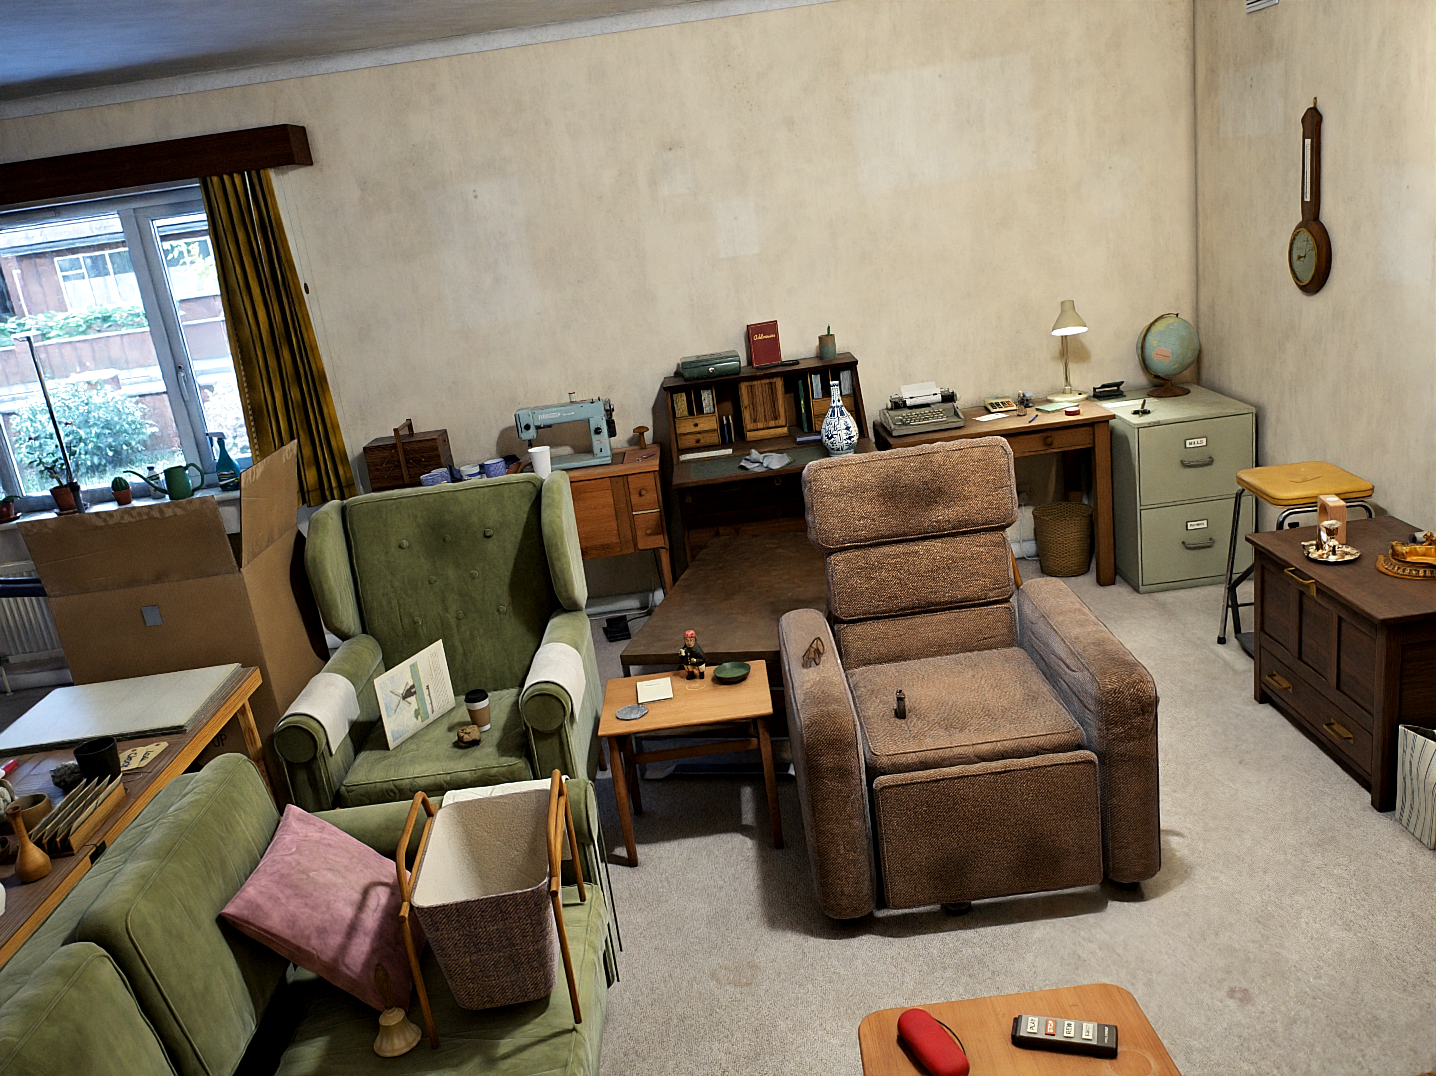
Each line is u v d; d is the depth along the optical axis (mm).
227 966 2011
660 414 5127
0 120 4729
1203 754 3472
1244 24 4286
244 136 4548
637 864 3300
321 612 3433
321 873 2182
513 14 4316
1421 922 2645
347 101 4733
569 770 3065
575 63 4707
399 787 3037
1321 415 4107
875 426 5063
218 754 3254
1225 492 4612
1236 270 4614
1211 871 2927
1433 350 3417
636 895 3163
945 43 4711
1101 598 4745
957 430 4727
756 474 4402
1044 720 2829
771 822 3265
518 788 2500
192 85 4691
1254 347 4548
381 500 3534
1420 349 3480
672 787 3712
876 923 2907
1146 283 5001
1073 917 2827
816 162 4834
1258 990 2509
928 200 4886
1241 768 3370
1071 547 4971
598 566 5324
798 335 5038
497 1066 1957
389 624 3584
